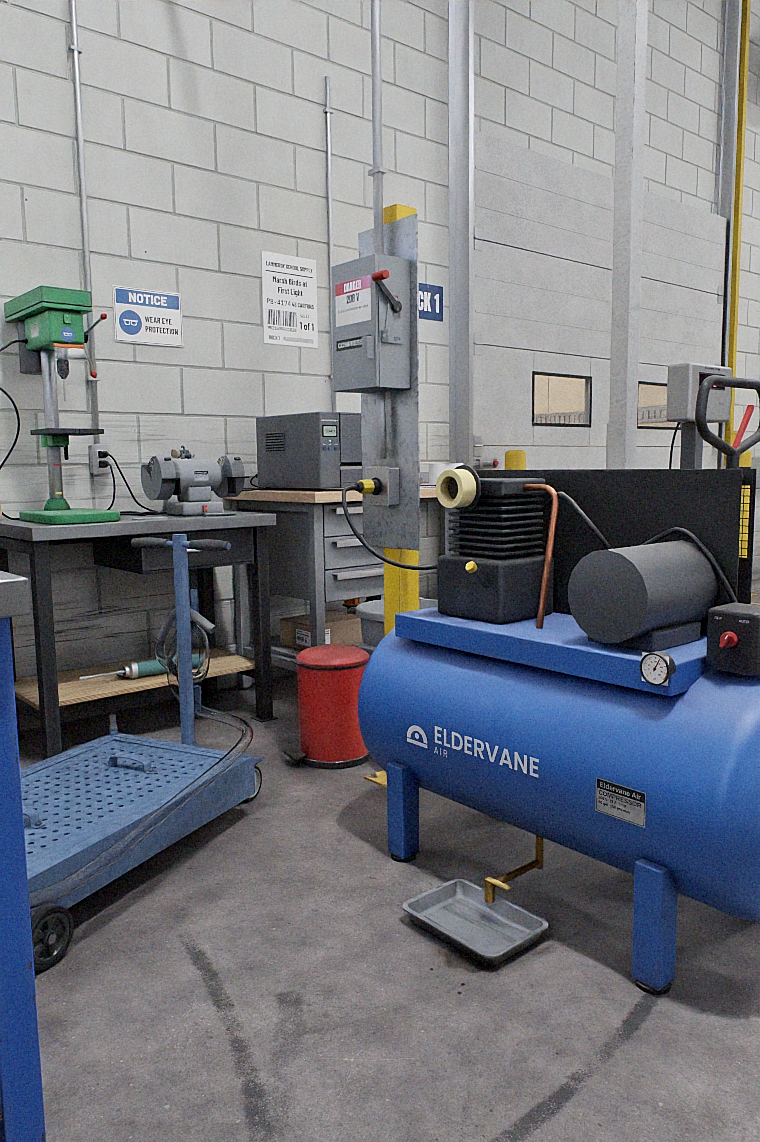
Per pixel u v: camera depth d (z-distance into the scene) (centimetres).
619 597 166.9
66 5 312.8
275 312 382.1
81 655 338.6
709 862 148.9
